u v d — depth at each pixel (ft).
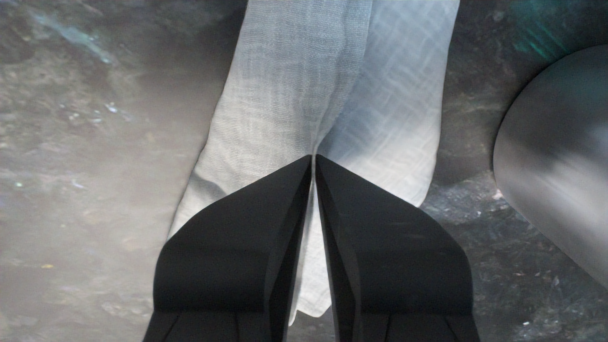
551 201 0.496
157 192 0.573
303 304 0.690
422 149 0.527
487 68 0.559
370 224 0.281
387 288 0.234
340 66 0.441
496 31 0.539
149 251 0.612
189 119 0.535
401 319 0.236
